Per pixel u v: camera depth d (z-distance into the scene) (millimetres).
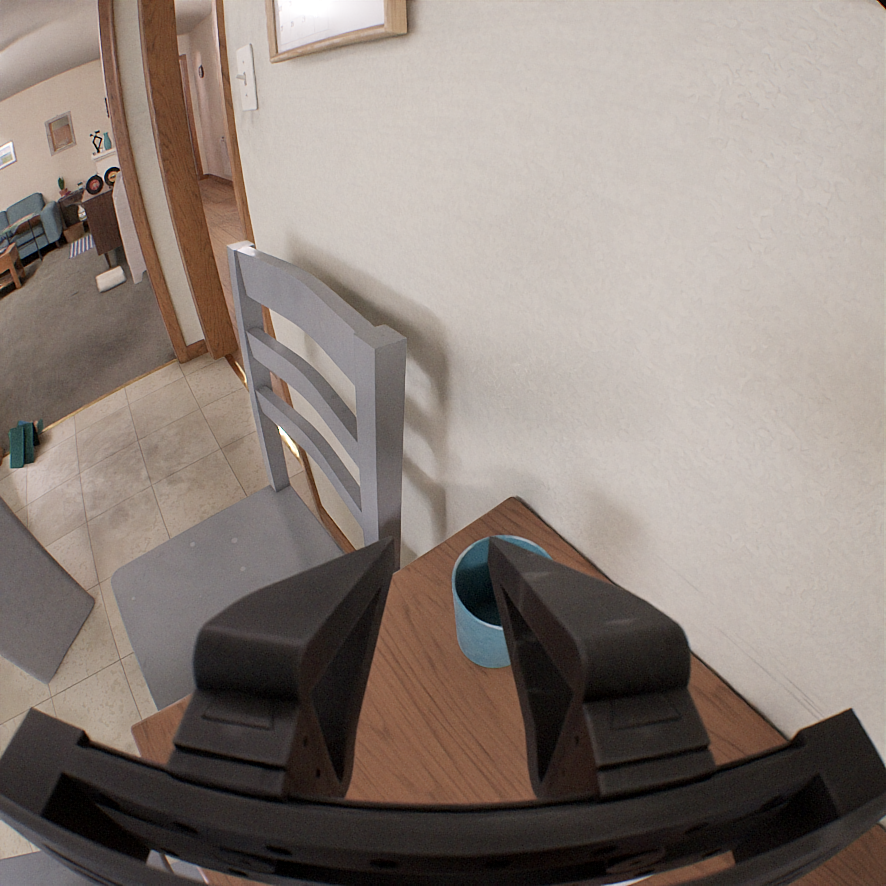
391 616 382
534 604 93
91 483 1534
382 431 459
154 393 1921
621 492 349
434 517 688
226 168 4868
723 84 145
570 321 315
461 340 432
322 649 76
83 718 911
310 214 564
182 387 1942
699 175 186
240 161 691
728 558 282
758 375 214
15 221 3863
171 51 1095
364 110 369
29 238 3807
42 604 949
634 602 81
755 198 169
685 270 224
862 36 71
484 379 432
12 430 1593
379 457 478
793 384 198
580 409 348
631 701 64
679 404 270
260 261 560
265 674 65
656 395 282
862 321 150
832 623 217
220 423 1761
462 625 310
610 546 389
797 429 205
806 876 170
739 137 157
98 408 1865
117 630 1125
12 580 844
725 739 283
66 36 1954
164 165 1396
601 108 207
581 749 62
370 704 327
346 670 103
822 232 148
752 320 204
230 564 803
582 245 273
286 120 494
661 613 75
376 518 540
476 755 298
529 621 97
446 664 352
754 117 144
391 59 305
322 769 73
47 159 3873
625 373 296
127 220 2582
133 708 964
